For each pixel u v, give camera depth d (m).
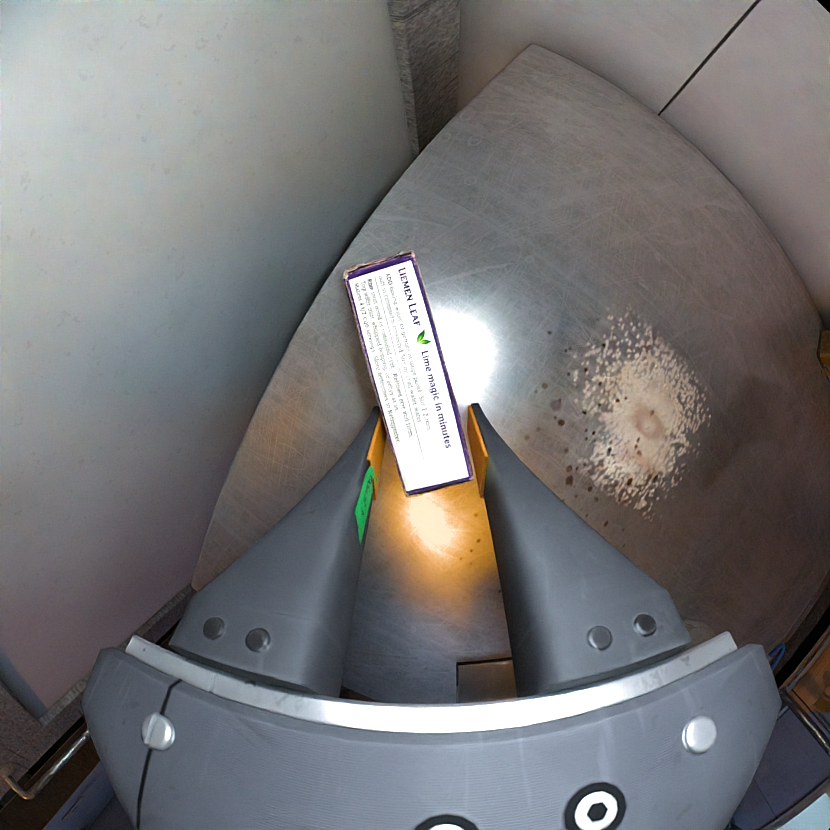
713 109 0.081
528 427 0.173
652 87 0.104
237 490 0.200
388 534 0.192
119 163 0.068
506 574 0.064
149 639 0.313
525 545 0.058
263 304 0.255
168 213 0.112
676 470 0.165
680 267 0.145
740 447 0.156
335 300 0.174
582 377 0.166
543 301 0.162
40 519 0.106
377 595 0.201
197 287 0.169
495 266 0.162
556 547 0.056
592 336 0.161
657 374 0.159
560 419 0.171
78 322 0.097
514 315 0.165
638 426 0.165
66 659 0.136
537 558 0.054
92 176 0.060
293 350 0.181
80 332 0.101
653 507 0.171
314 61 0.102
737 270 0.136
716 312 0.145
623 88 0.124
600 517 0.177
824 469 0.139
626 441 0.168
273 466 0.193
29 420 0.086
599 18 0.071
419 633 0.203
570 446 0.172
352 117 0.170
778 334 0.136
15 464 0.081
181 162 0.096
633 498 0.172
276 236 0.209
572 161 0.143
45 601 0.113
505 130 0.144
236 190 0.143
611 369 0.163
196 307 0.180
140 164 0.078
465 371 0.173
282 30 0.069
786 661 0.213
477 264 0.163
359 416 0.183
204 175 0.115
